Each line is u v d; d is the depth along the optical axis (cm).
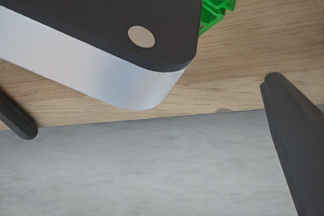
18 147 45.3
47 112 40.1
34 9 7.5
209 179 34.6
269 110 7.2
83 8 7.9
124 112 37.5
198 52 30.1
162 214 34.8
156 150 38.0
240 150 34.6
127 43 7.9
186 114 35.9
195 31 8.7
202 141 36.5
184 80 32.7
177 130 38.0
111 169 39.0
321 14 25.6
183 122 38.2
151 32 8.2
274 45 28.2
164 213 34.8
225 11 24.6
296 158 6.0
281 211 31.1
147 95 8.5
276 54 28.8
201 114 37.8
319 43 27.3
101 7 8.1
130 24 8.1
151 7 8.6
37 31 7.7
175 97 34.5
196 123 37.6
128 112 37.4
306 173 5.7
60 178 41.0
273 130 6.8
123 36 7.9
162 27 8.4
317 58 28.3
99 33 7.7
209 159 35.4
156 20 8.4
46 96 38.1
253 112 35.8
